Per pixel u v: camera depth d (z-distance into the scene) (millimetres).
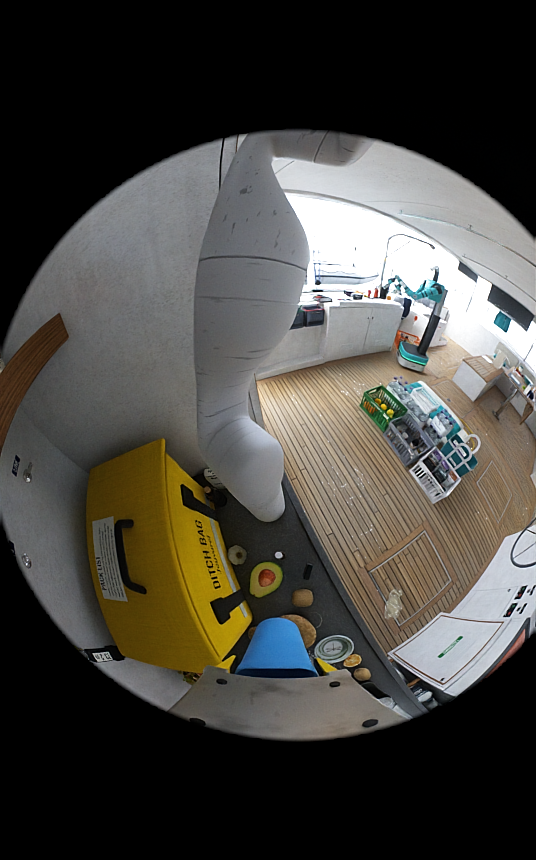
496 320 2124
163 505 228
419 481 1437
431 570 1008
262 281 96
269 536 443
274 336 139
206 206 90
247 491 231
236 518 467
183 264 151
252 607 329
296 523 465
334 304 1782
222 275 88
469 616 503
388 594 951
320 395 2043
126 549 177
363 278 2756
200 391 183
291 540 439
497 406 2159
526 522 986
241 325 116
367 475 1517
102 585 122
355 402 1995
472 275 1830
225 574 323
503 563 698
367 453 1638
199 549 276
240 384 195
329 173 297
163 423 340
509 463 1509
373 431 1778
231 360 146
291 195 700
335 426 1805
